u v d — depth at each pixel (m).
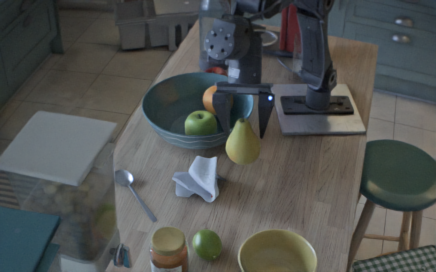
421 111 3.132
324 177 1.410
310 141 1.495
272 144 1.483
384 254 1.607
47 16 3.172
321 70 1.419
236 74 1.084
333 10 2.873
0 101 3.039
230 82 1.099
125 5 3.409
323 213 1.333
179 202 1.346
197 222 1.308
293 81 1.672
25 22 2.934
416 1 2.686
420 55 2.933
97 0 3.793
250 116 1.556
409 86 3.158
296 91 1.620
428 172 1.825
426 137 2.982
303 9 1.294
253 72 1.082
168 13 3.272
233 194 1.365
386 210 2.625
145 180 1.391
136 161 1.434
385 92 3.231
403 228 2.164
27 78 3.260
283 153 1.462
